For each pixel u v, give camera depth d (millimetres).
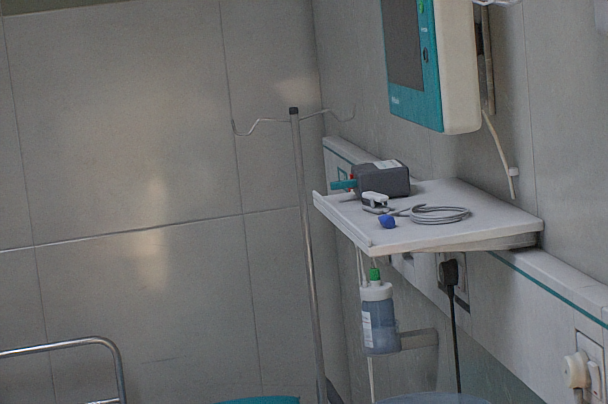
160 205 3581
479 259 2061
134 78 3517
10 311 3551
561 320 1707
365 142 3072
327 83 3479
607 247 1634
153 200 3576
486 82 2014
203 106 3562
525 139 1898
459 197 2106
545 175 1831
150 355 3639
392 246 1826
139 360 3635
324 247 3682
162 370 3651
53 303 3569
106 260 3577
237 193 3615
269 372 3708
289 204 3646
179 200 3589
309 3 3572
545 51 1767
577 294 1634
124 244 3579
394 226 1940
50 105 3488
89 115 3511
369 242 1819
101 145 3528
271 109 3597
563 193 1768
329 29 3348
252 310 3672
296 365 3719
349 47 3117
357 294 3438
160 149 3558
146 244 3590
